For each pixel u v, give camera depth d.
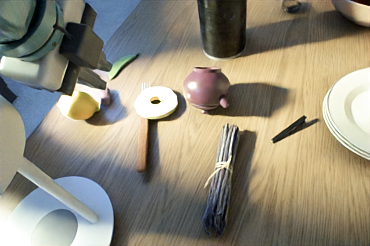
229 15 0.516
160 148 0.494
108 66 0.352
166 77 0.602
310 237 0.368
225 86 0.472
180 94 0.565
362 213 0.375
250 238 0.380
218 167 0.429
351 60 0.542
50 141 0.548
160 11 0.768
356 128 0.429
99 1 2.438
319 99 0.499
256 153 0.456
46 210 0.439
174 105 0.532
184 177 0.452
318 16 0.640
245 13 0.542
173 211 0.421
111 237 0.400
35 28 0.205
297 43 0.597
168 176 0.457
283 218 0.388
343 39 0.581
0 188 0.217
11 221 0.437
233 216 0.401
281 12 0.672
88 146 0.524
